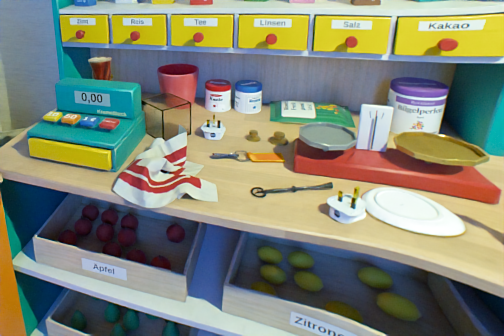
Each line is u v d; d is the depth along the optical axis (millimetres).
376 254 539
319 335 671
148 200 679
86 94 889
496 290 500
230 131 903
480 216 589
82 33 997
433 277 755
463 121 793
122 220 993
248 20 841
